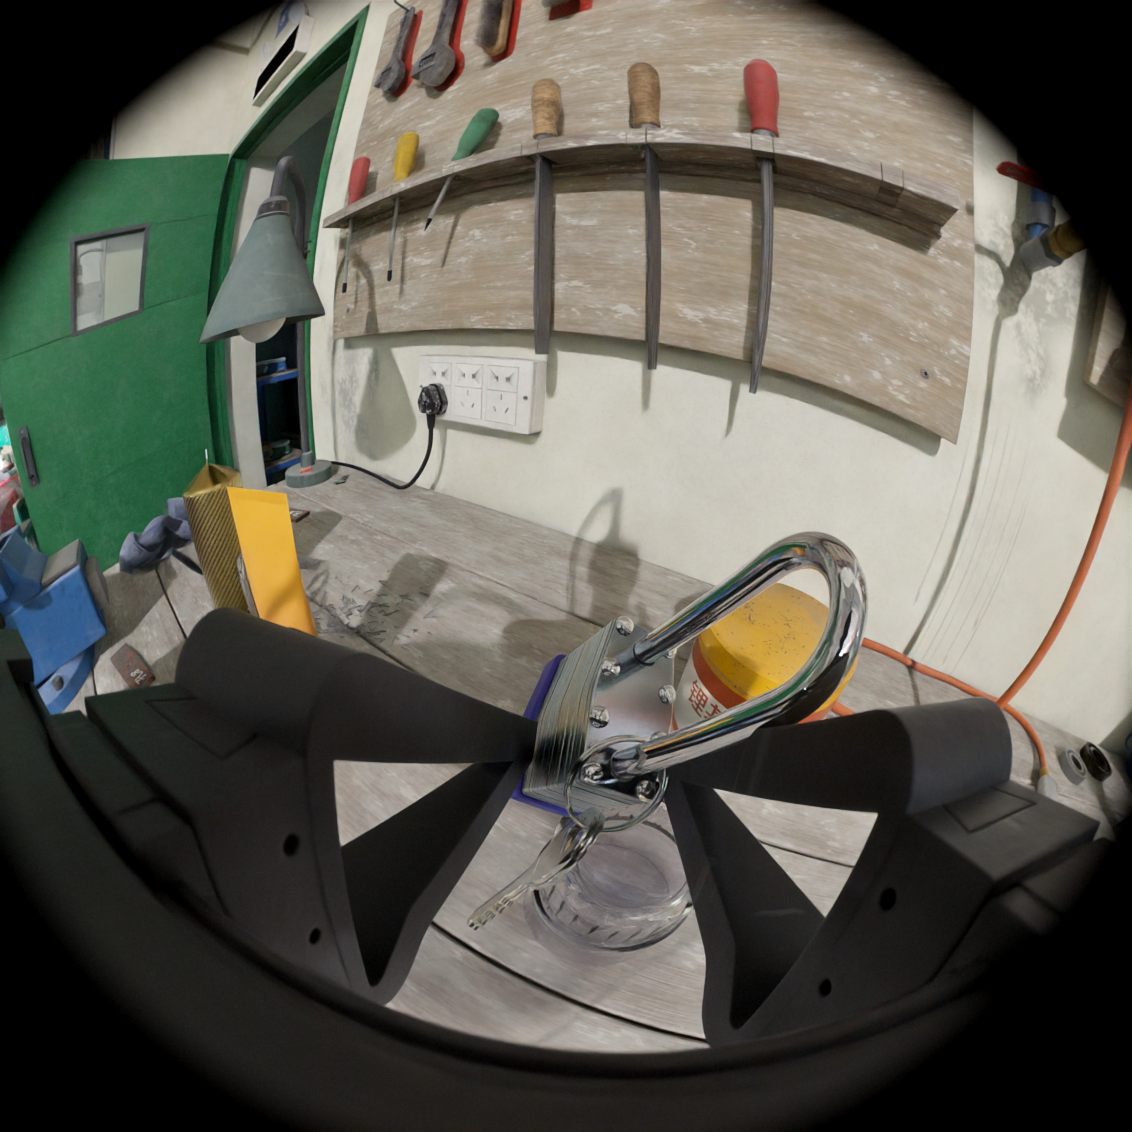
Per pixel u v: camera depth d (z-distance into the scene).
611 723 0.083
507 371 0.456
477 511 0.571
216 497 0.281
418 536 0.501
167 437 1.002
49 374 0.435
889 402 0.256
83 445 0.672
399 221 0.417
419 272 0.444
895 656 0.345
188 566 0.391
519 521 0.553
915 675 0.325
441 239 0.406
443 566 0.449
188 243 0.668
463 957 0.140
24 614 0.135
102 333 0.564
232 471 0.302
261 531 0.183
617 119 0.232
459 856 0.056
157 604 0.330
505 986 0.127
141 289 0.614
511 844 0.205
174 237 0.603
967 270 0.138
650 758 0.068
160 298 0.706
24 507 1.182
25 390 0.370
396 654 0.330
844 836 0.191
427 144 0.331
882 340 0.234
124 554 0.340
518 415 0.476
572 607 0.404
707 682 0.238
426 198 0.370
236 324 0.234
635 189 0.279
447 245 0.407
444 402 0.513
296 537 0.481
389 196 0.343
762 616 0.245
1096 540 0.079
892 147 0.111
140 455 0.921
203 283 0.827
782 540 0.064
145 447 0.930
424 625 0.365
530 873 0.071
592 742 0.079
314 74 0.328
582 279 0.358
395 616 0.371
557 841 0.077
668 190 0.265
